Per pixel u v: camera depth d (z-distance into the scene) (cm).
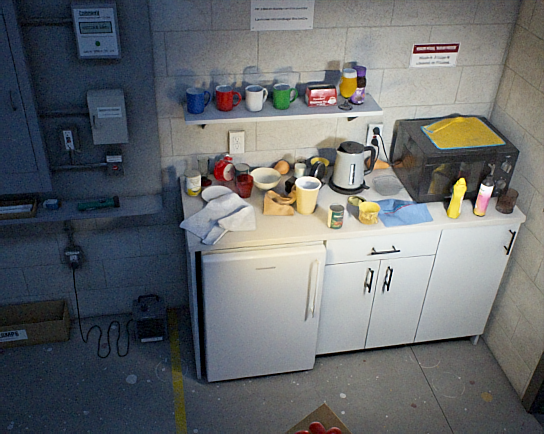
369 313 301.6
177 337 332.2
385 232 270.5
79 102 265.4
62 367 312.2
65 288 327.0
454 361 325.8
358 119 299.6
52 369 310.9
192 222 267.5
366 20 270.3
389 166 312.3
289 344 297.4
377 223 272.7
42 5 239.2
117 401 296.4
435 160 271.6
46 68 254.0
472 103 306.8
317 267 265.2
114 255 320.2
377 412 297.1
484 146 279.6
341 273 281.6
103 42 244.8
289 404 298.9
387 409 298.7
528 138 282.7
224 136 291.0
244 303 275.2
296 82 281.5
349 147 283.5
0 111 249.7
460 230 279.9
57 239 307.5
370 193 292.9
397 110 300.8
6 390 299.2
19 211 279.9
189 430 284.7
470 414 298.2
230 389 305.0
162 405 295.5
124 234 313.5
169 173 297.2
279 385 308.2
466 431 290.1
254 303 276.4
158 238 319.1
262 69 274.6
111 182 291.9
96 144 278.7
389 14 270.7
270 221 270.8
